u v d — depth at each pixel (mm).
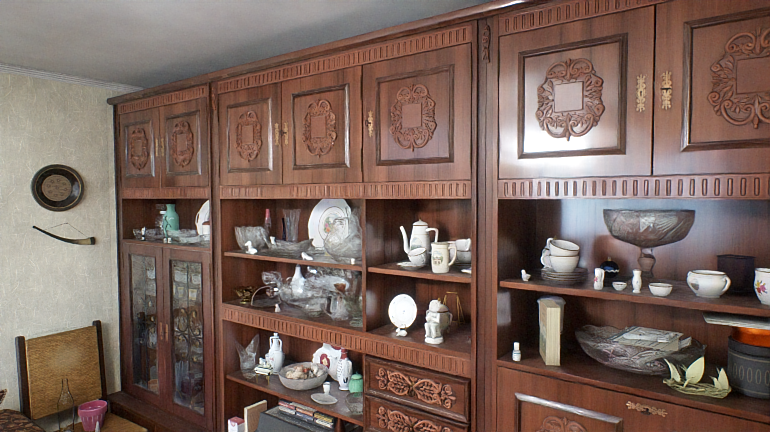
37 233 2803
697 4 1238
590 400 1428
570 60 1421
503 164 1558
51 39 2239
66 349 2817
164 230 3038
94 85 3016
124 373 3114
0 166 2658
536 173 1496
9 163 2690
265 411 2487
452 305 2090
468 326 1998
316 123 2023
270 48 2391
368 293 1928
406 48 1757
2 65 2633
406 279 2139
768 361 1271
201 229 3067
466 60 1620
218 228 2473
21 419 2439
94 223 3044
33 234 2787
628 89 1338
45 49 2391
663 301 1322
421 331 1928
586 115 1397
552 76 1449
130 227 3077
